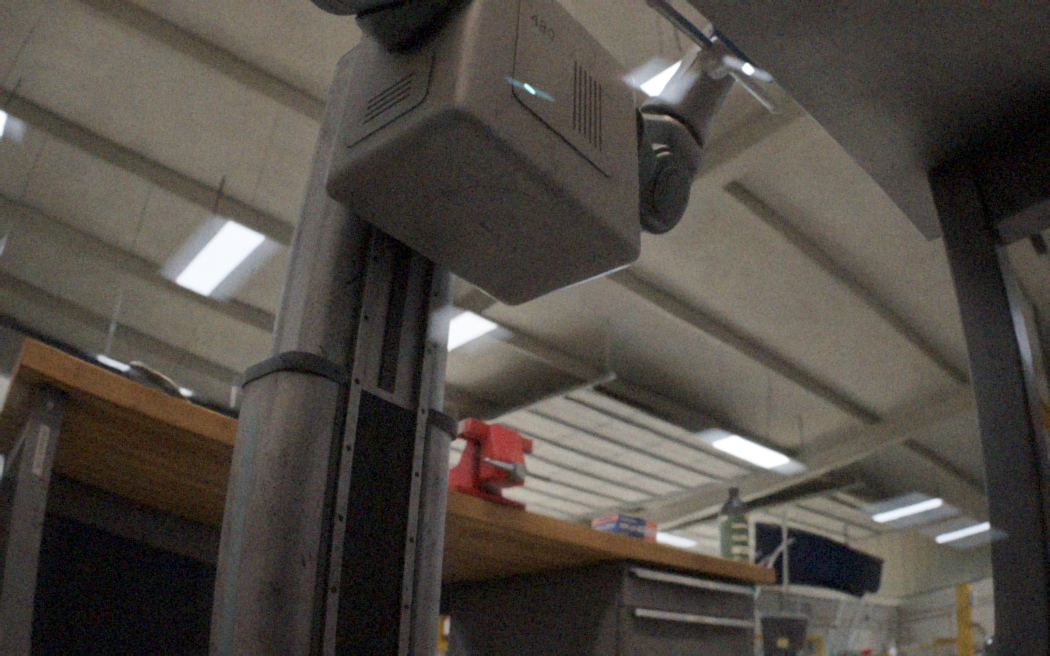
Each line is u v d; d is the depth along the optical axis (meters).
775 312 8.346
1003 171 0.508
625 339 8.733
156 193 6.519
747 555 2.106
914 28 0.436
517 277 0.789
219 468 1.303
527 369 9.283
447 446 0.764
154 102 5.574
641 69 5.600
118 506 1.594
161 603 1.659
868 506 12.599
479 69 0.631
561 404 8.811
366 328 0.715
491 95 0.634
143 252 7.272
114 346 8.743
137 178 6.119
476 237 0.731
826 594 16.546
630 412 8.951
